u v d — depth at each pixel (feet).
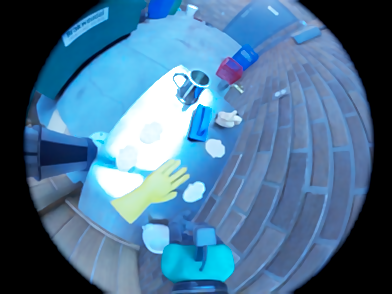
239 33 5.367
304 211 0.352
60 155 0.766
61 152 0.803
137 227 0.902
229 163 1.448
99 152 0.826
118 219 0.815
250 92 2.344
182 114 1.277
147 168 1.060
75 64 1.085
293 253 0.194
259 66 3.082
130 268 0.785
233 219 0.810
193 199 1.216
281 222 0.451
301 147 0.646
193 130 1.181
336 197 0.170
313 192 0.373
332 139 0.353
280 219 0.475
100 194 0.769
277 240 0.369
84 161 1.729
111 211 0.796
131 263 0.964
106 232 1.321
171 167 1.129
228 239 0.676
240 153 1.398
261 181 0.861
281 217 0.479
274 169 0.803
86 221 1.082
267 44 4.926
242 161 1.261
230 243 0.633
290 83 1.125
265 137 1.136
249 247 0.487
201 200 1.296
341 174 0.197
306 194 0.414
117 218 0.812
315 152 0.493
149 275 0.671
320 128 0.501
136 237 0.861
